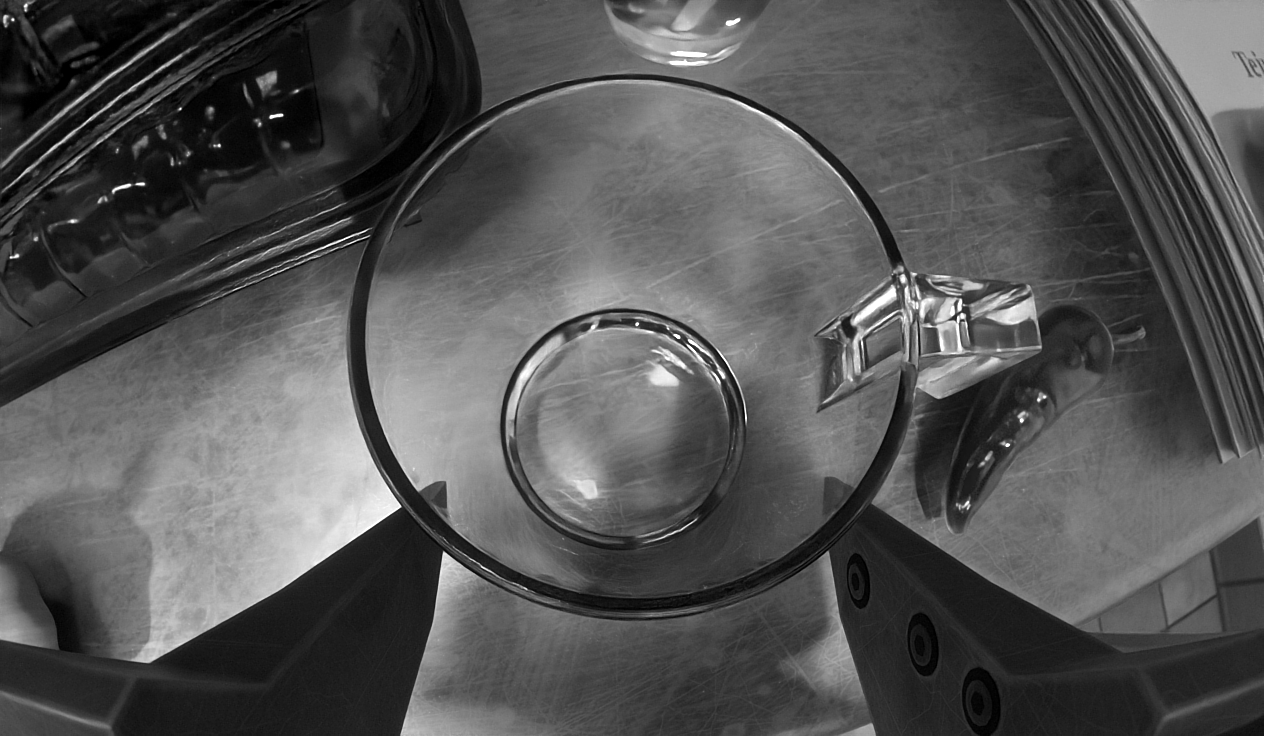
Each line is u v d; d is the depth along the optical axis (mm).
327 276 196
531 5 219
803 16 222
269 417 186
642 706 172
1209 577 1084
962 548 183
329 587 91
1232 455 190
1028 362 168
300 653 77
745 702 173
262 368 189
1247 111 166
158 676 55
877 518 110
